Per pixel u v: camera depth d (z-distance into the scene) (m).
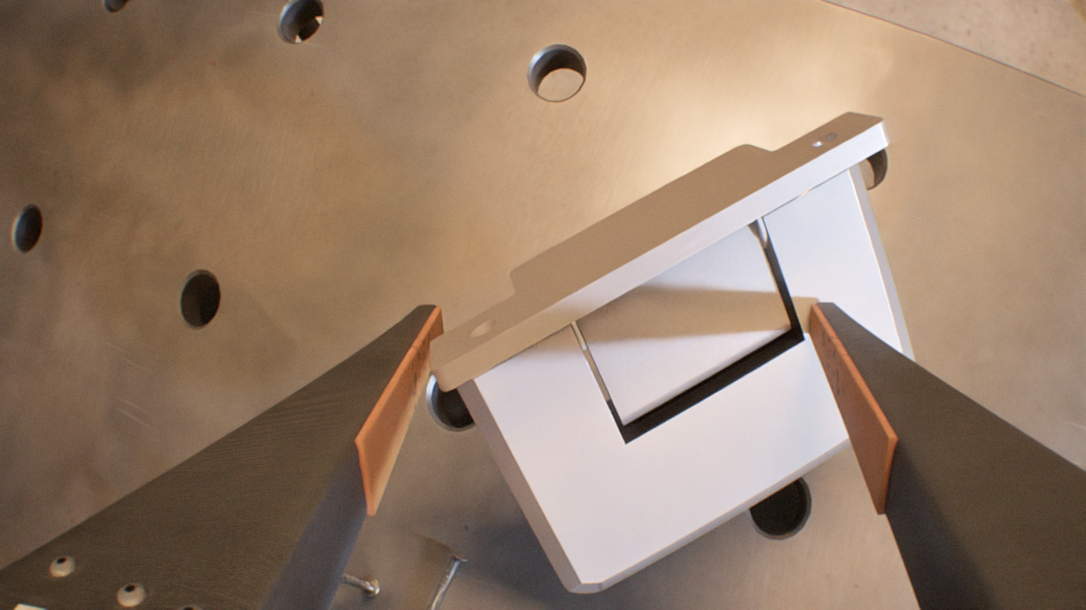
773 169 0.141
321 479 0.102
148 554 0.085
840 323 0.147
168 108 0.281
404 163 0.263
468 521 0.240
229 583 0.081
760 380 0.163
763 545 0.227
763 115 0.249
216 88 0.279
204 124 0.277
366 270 0.258
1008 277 0.230
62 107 0.291
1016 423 0.222
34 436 0.266
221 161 0.273
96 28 0.296
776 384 0.164
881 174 0.242
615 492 0.164
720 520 0.172
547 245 0.251
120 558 0.083
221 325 0.262
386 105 0.267
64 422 0.265
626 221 0.156
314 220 0.264
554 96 1.177
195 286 0.274
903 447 0.105
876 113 0.244
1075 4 1.094
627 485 0.164
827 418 0.168
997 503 0.088
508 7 0.268
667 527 0.168
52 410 0.267
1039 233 0.230
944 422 0.109
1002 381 0.225
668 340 0.160
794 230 0.156
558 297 0.137
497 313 0.145
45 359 0.271
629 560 0.169
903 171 0.240
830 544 0.224
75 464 0.262
